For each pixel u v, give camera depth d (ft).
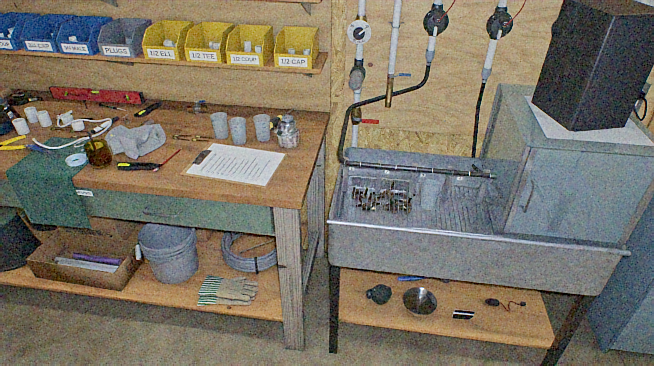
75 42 5.376
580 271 4.590
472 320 5.968
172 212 4.898
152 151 5.246
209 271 6.608
